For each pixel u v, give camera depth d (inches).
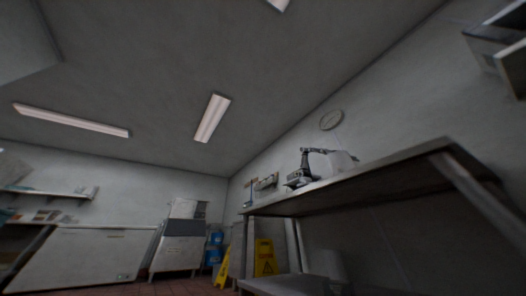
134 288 72.38
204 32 55.42
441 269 31.51
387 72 58.01
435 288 31.29
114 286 76.48
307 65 66.28
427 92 44.83
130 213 117.42
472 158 22.99
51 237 77.28
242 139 112.90
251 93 78.29
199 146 120.21
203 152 128.19
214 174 169.27
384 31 55.91
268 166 110.28
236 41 58.03
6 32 44.63
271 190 95.60
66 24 52.86
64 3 48.28
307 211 60.69
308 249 58.92
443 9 49.41
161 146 119.46
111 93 77.13
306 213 60.53
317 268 53.29
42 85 72.77
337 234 51.76
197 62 64.54
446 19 47.50
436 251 32.89
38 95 77.56
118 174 128.76
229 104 84.29
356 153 56.64
